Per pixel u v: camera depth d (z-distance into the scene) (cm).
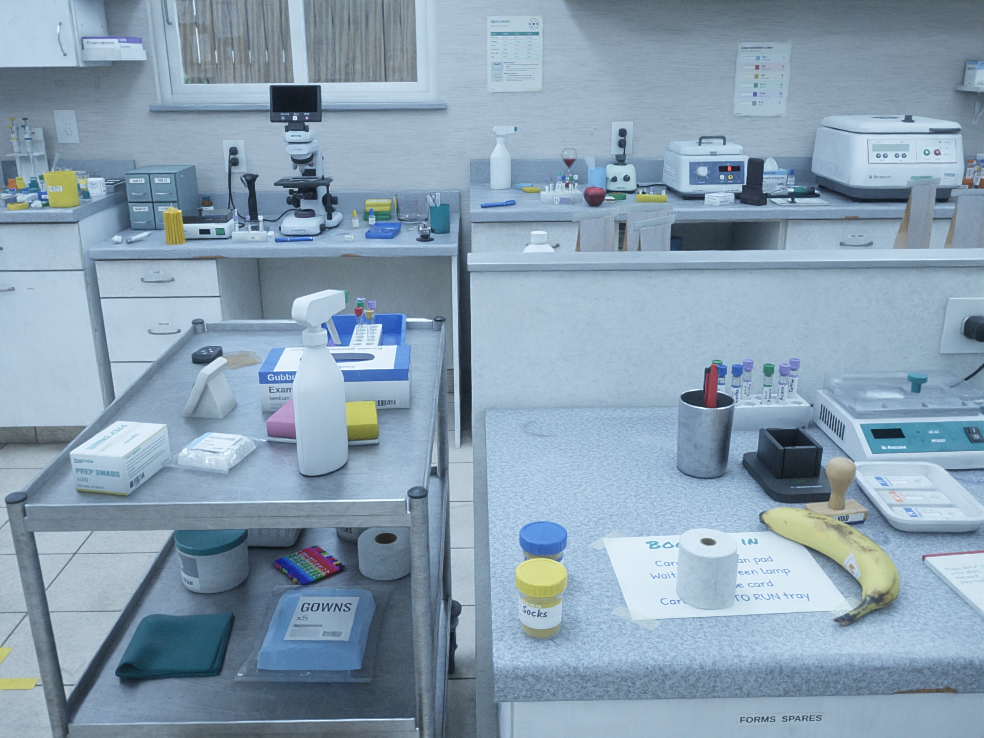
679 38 350.0
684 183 321.5
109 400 334.3
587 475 112.3
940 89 358.1
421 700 120.8
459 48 349.7
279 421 131.4
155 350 323.3
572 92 355.8
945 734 82.9
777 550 95.0
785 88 356.6
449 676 214.5
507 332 130.3
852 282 128.9
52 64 318.1
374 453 128.5
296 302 115.9
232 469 123.8
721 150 324.7
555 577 79.6
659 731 82.1
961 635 81.0
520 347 131.1
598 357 131.8
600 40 349.7
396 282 376.2
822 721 82.1
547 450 119.5
